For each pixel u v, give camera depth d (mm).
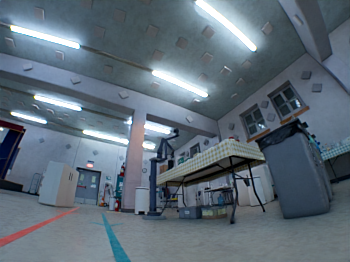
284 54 3515
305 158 667
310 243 269
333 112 2497
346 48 2164
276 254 282
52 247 322
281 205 727
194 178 2511
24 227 425
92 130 7236
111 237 620
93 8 2348
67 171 2298
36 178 5321
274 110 4232
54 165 2100
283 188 746
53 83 3290
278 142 847
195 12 2696
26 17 2013
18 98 4326
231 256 348
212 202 5762
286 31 2846
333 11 2012
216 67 4182
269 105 4447
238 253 361
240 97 5445
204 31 3073
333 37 2455
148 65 4044
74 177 2601
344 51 2219
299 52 3351
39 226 515
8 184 3614
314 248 234
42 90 4252
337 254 167
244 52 3635
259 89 4957
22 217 585
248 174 3005
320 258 183
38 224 545
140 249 473
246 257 317
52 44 2856
